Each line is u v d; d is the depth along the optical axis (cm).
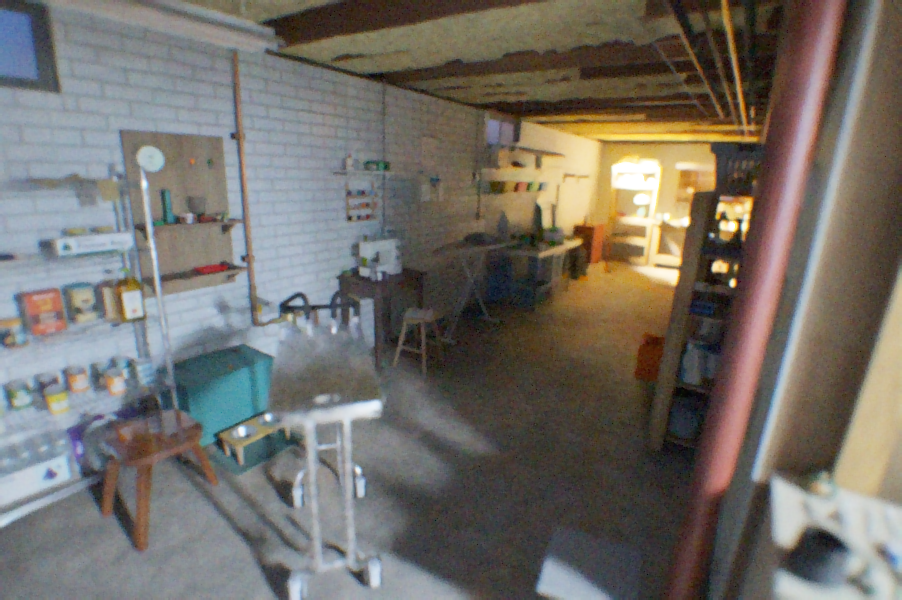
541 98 415.5
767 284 105.8
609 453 267.5
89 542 187.6
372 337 409.9
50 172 199.5
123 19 152.9
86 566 176.1
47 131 195.7
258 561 183.8
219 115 258.4
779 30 203.7
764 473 130.0
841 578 82.3
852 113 102.9
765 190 102.5
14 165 188.6
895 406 104.6
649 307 578.0
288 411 128.3
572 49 256.5
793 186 99.4
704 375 268.7
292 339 181.5
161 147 232.8
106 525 197.2
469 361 390.6
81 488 218.7
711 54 252.9
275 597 168.5
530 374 370.0
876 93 99.8
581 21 209.5
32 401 198.5
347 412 131.3
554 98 409.3
